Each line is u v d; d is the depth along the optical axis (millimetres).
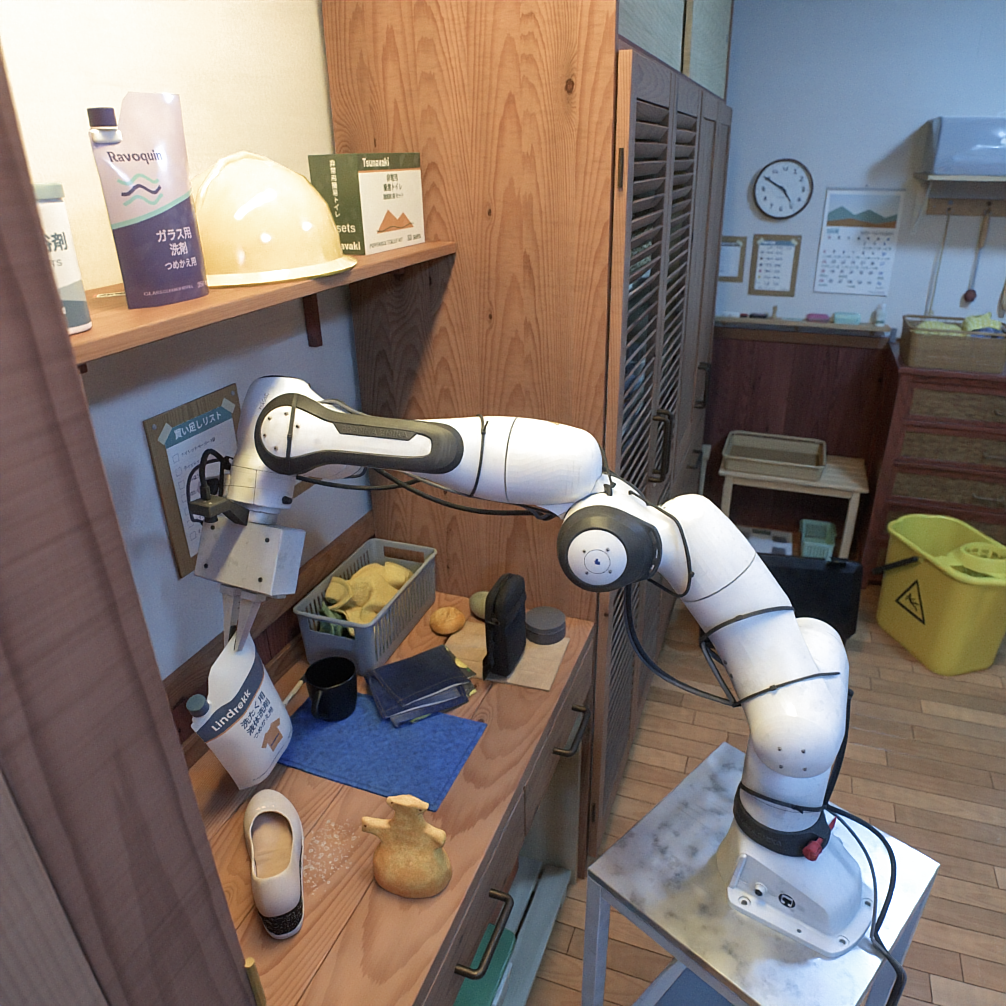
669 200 1593
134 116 740
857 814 2074
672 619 2984
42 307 365
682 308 2026
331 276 984
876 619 2947
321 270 962
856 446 3370
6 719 375
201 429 1140
